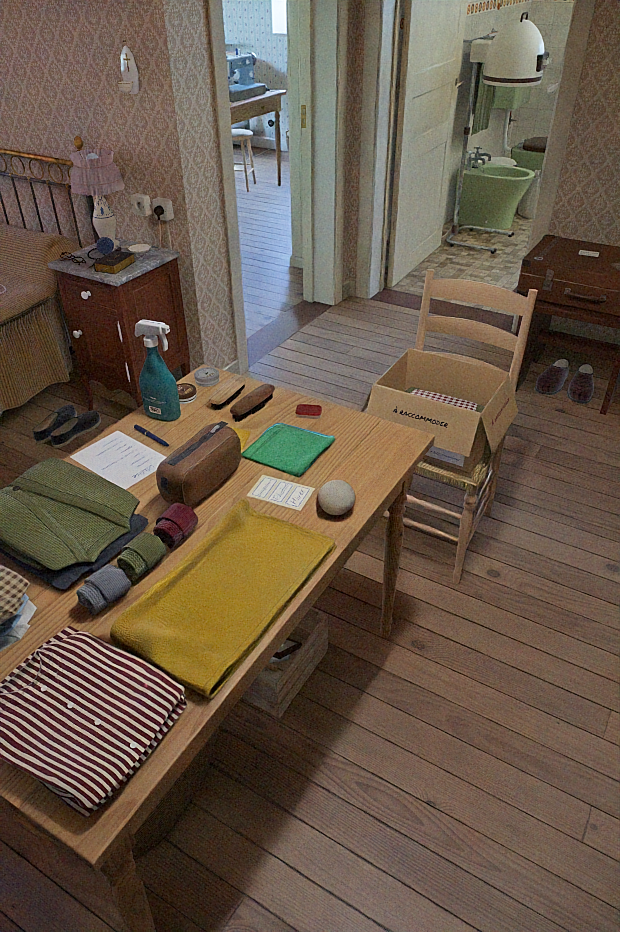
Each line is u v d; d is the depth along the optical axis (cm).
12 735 105.7
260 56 695.6
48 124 296.8
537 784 180.6
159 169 278.4
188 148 272.1
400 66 398.8
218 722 125.2
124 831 99.1
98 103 276.9
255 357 368.6
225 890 161.3
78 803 99.3
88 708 109.4
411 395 208.7
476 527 259.8
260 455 166.8
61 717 108.4
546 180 337.8
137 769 105.0
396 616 226.4
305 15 335.2
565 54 307.9
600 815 174.1
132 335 287.2
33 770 100.9
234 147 748.6
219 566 136.1
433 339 383.1
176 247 295.8
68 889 161.9
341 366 359.8
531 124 599.6
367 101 362.8
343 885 161.8
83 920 156.7
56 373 313.8
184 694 114.2
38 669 116.1
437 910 157.5
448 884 161.8
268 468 164.8
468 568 242.8
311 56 345.4
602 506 268.6
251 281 451.8
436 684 205.0
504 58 422.6
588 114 315.4
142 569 134.3
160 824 161.7
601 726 193.7
